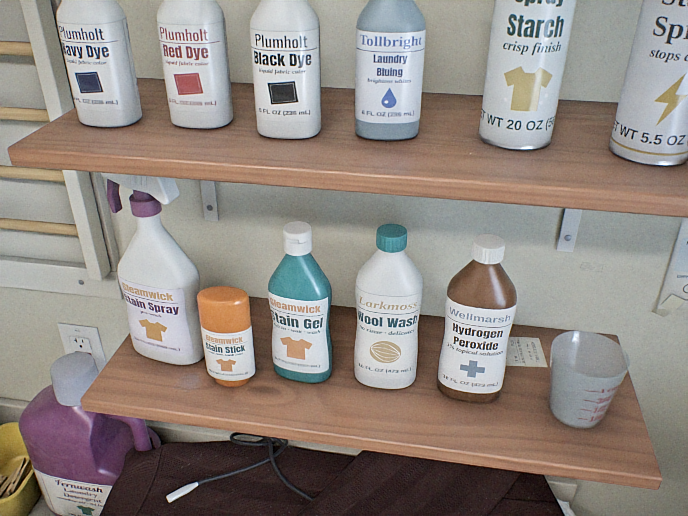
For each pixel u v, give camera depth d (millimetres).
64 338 1018
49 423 906
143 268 717
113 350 1019
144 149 563
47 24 710
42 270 931
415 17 528
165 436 1074
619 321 824
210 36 563
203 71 576
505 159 543
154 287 720
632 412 710
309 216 826
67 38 570
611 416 705
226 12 709
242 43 724
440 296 853
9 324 1031
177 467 936
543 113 544
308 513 865
